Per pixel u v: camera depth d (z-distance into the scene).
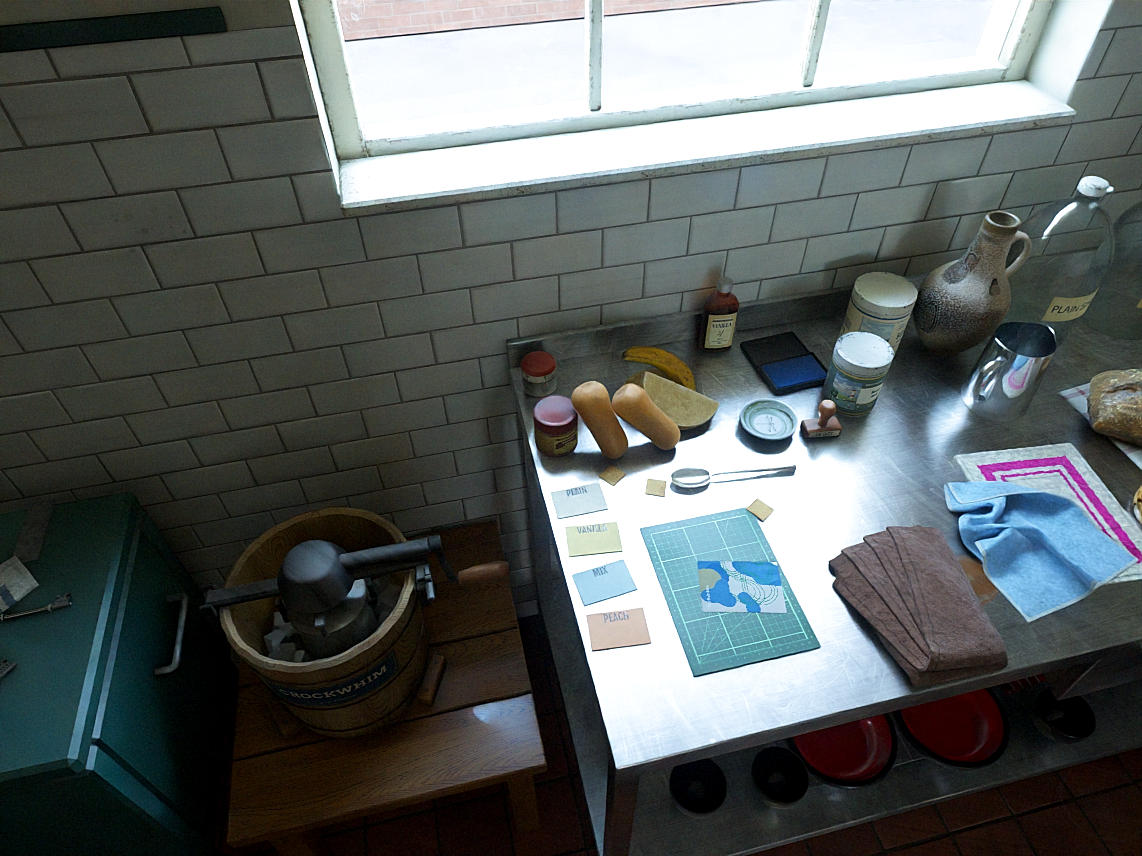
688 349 1.420
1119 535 1.110
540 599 1.852
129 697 1.139
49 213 1.025
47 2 0.864
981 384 1.216
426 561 1.249
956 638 0.967
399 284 1.227
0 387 1.192
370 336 1.285
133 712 1.143
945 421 1.281
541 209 1.191
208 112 0.981
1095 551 1.089
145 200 1.042
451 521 1.683
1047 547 1.081
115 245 1.076
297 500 1.524
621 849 1.259
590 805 1.523
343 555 1.212
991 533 1.087
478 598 1.559
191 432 1.342
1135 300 1.504
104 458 1.338
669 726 0.928
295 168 1.058
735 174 1.226
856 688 0.959
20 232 1.034
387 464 1.512
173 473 1.400
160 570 1.329
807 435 1.246
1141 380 1.220
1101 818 1.678
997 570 1.070
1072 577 1.054
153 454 1.357
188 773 1.297
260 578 1.316
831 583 1.065
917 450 1.236
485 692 1.420
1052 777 1.740
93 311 1.139
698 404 1.263
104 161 0.994
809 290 1.442
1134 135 1.358
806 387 1.337
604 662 0.988
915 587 1.022
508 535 1.767
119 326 1.166
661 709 0.943
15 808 1.019
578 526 1.137
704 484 1.180
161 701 1.243
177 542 1.530
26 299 1.101
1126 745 1.590
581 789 1.737
